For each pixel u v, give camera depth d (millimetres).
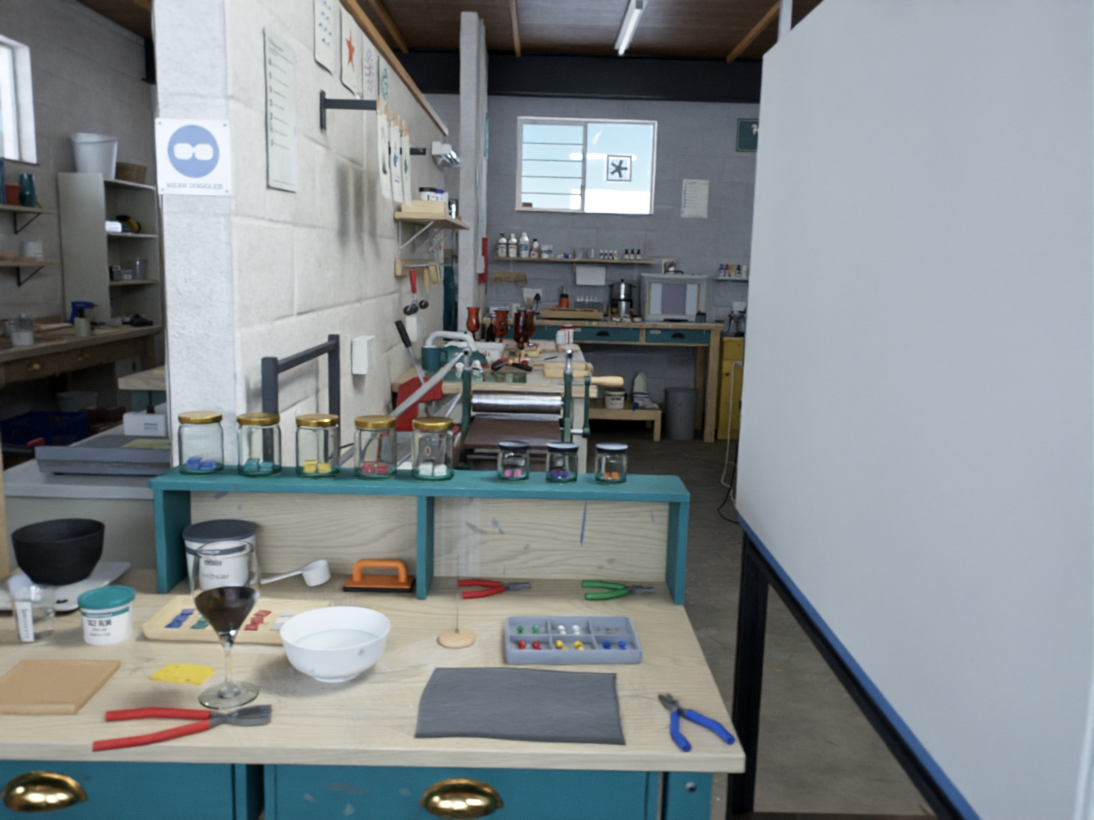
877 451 1071
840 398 1205
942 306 909
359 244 2709
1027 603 741
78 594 1485
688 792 1131
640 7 5317
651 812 1137
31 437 4678
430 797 1115
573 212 7222
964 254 865
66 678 1217
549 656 1311
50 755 1077
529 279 7316
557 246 7280
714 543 4406
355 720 1142
